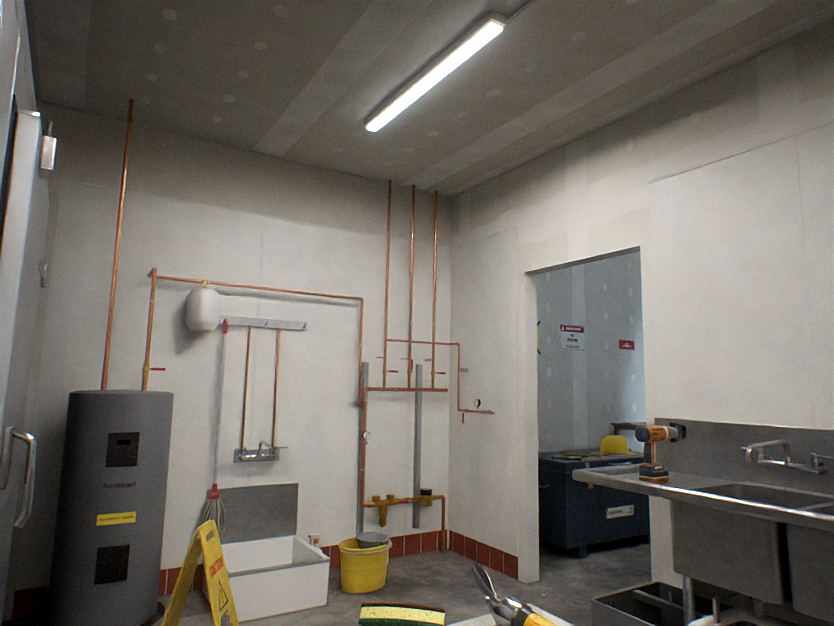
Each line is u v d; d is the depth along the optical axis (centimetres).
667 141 309.0
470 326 446.7
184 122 353.3
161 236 358.0
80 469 278.0
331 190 425.4
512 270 409.5
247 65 288.0
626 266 601.1
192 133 368.8
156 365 348.5
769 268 257.0
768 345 254.4
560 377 531.8
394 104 312.8
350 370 417.6
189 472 352.0
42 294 321.3
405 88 302.0
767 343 254.9
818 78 247.0
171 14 249.0
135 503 284.1
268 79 301.0
